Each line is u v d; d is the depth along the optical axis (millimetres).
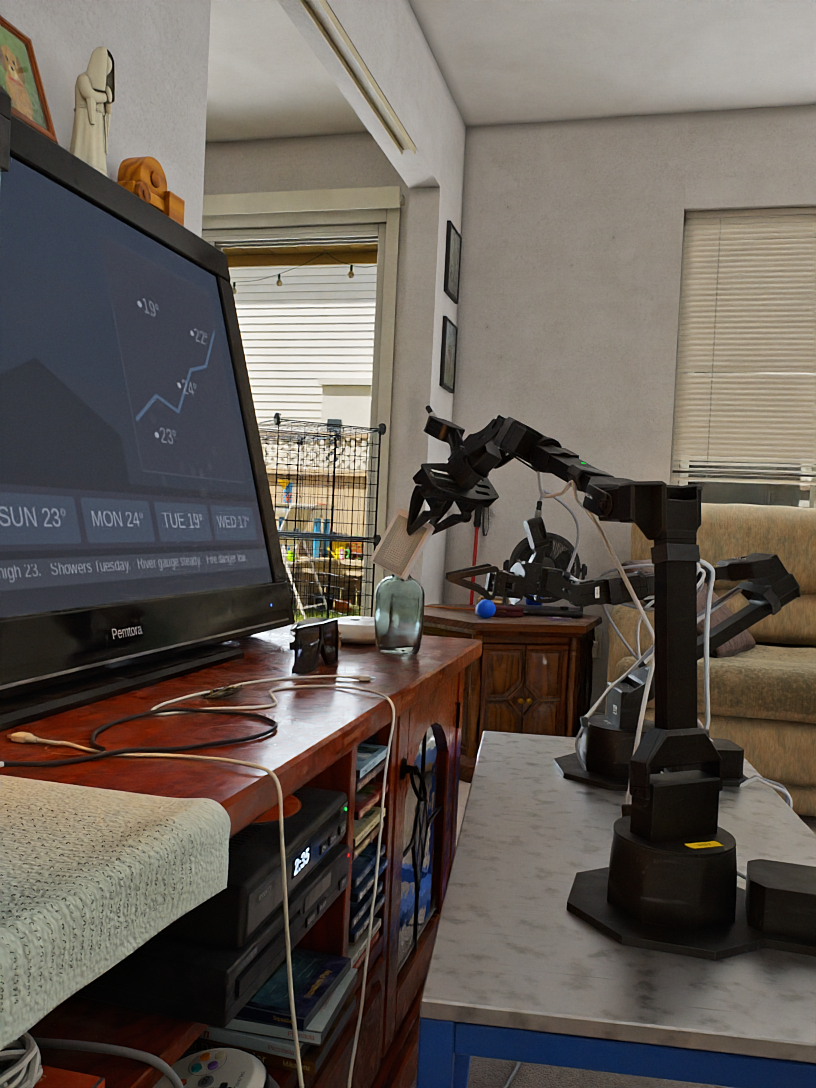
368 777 1112
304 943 1050
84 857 532
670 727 947
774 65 3193
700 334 3618
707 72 3263
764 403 3565
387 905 1220
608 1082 1348
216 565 1341
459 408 3825
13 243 1022
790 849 1169
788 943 879
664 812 933
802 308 3526
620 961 844
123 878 513
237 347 1559
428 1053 761
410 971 1359
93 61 1247
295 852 840
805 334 3530
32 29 1221
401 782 1250
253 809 702
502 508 3785
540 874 1046
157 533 1199
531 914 937
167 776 714
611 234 3661
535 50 3168
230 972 711
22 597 923
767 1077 727
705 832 959
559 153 3708
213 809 626
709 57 3160
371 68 2588
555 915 937
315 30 2373
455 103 3596
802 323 3531
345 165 3936
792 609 3141
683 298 3636
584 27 3008
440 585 3789
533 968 823
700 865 899
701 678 2616
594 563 3694
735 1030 735
